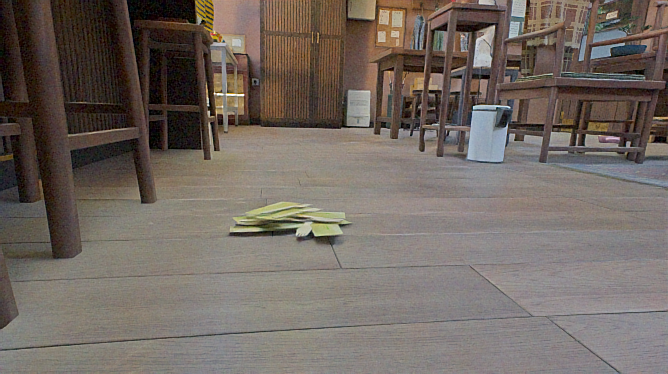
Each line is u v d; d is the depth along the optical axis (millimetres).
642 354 393
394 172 1488
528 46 2278
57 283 500
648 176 1551
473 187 1235
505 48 2257
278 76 4450
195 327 409
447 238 725
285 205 837
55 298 463
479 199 1067
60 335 391
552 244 713
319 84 4546
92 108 843
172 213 832
